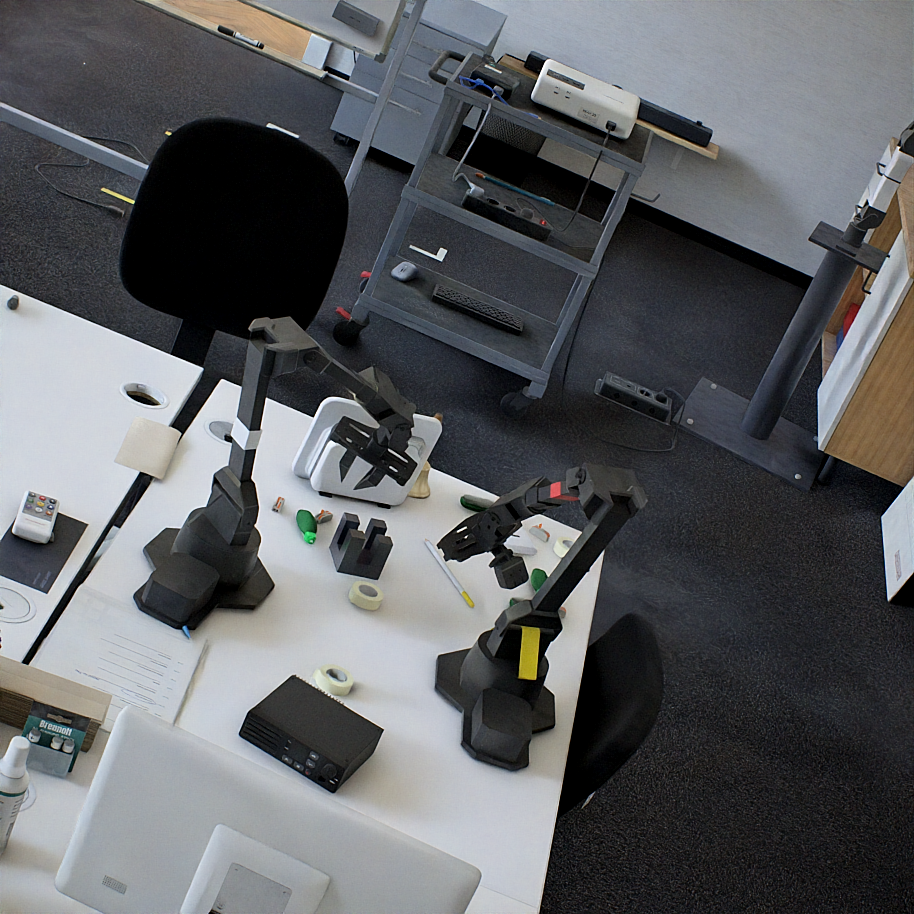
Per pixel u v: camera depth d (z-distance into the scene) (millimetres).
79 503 3323
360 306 5981
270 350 3061
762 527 6085
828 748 5089
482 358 5986
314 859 2224
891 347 6283
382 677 3234
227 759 2210
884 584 6065
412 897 2216
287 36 8553
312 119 7748
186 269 4376
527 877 2925
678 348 7112
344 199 4380
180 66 7704
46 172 6352
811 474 6548
